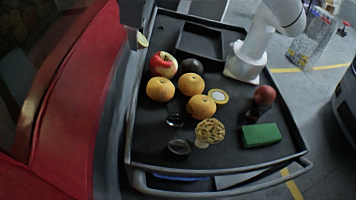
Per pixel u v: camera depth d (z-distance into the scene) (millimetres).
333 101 1379
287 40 3316
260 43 599
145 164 230
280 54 2738
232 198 536
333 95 1459
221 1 2177
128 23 397
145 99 436
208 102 420
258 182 703
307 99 1790
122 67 717
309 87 2035
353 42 4524
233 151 336
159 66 484
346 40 4477
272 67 2342
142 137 319
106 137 412
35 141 86
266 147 353
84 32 491
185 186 560
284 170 800
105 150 366
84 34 483
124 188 455
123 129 981
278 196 460
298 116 1501
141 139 313
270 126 415
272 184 186
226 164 292
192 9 2285
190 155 306
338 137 1063
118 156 655
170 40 741
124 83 862
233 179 756
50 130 159
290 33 483
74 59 387
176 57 646
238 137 385
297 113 1547
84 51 432
